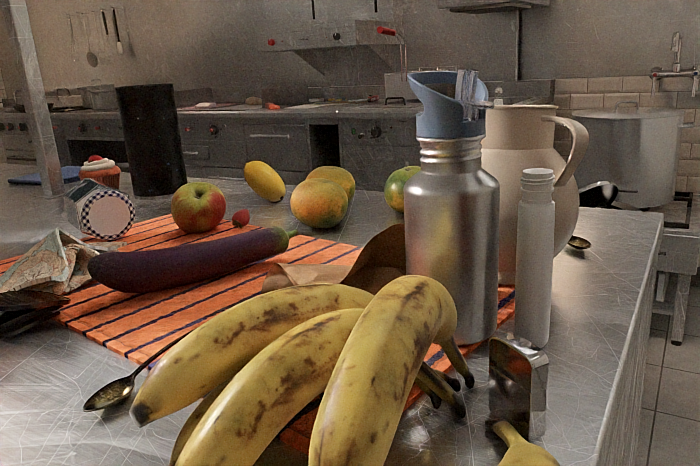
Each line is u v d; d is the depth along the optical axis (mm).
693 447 1623
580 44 2637
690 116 2493
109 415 386
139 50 4166
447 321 347
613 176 2149
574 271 582
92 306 559
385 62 3047
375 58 3199
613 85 2616
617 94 2618
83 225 737
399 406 260
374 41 2810
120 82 4374
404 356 272
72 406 399
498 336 343
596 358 418
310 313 356
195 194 769
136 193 1035
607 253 626
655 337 2237
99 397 399
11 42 1030
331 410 247
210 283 600
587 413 357
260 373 300
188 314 527
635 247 639
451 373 411
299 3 3214
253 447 284
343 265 618
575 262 606
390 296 302
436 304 320
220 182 1145
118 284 547
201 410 326
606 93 2641
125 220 760
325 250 681
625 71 2572
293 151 2815
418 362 284
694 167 2540
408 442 340
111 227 751
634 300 508
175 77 4053
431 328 305
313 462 239
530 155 512
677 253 2058
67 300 515
